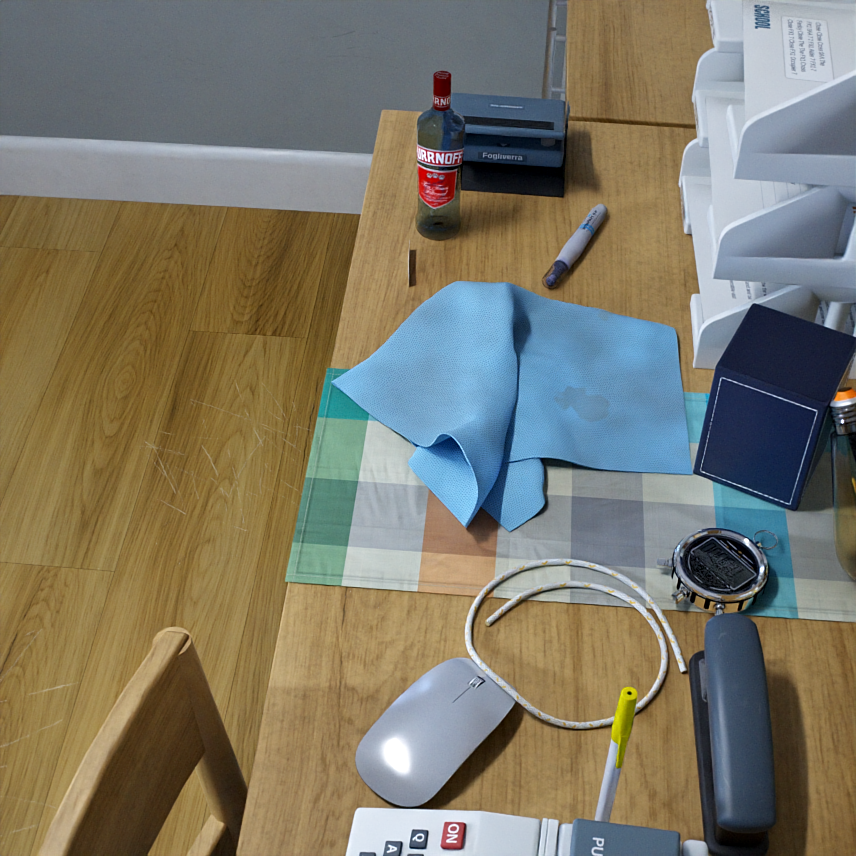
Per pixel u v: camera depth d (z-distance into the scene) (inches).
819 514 39.33
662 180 50.89
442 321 43.40
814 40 42.88
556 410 41.80
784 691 35.11
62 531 76.74
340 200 97.07
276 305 90.66
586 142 52.57
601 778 33.28
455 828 29.74
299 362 86.80
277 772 33.28
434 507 39.33
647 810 32.68
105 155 95.94
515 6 86.16
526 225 48.80
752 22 43.57
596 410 42.12
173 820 64.32
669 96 55.03
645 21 59.33
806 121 36.96
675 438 41.32
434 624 36.49
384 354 43.20
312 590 37.23
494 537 38.57
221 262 93.77
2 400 84.04
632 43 57.96
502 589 37.28
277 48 89.63
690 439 41.38
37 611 72.80
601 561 38.01
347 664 35.55
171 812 64.61
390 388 42.50
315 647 35.91
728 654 33.08
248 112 93.26
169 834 63.80
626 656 35.84
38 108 94.30
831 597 37.21
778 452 38.20
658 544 38.47
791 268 40.53
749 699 32.27
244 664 70.67
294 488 79.30
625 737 28.92
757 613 36.81
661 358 43.72
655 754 33.77
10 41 90.73
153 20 88.86
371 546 38.28
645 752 33.81
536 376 42.49
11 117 94.99
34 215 97.33
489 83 90.20
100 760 30.50
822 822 32.46
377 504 39.38
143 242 95.24
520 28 87.20
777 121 37.04
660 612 36.61
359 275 46.69
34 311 89.96
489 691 34.23
